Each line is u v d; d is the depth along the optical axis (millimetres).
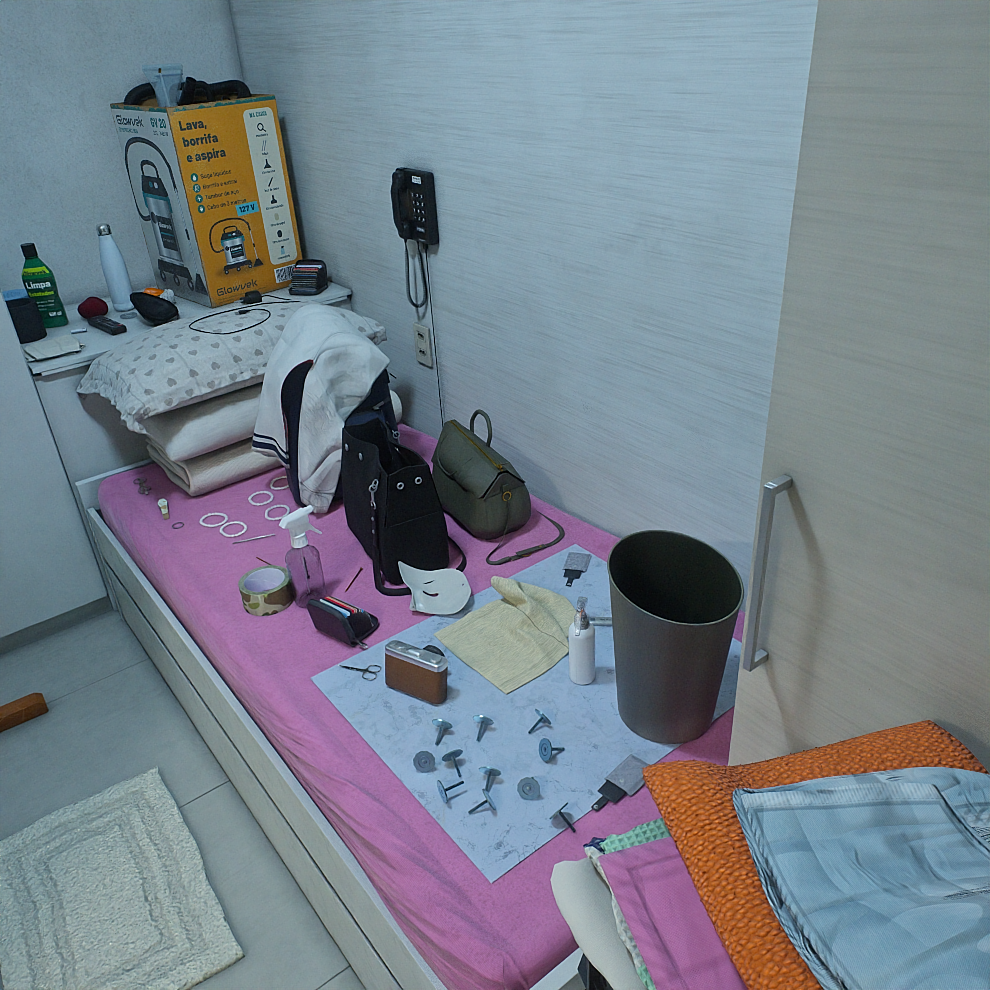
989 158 647
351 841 1375
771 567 966
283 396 2051
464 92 1996
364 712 1553
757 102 1411
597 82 1667
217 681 1788
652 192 1651
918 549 809
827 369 820
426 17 2013
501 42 1841
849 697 941
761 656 1012
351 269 2749
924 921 554
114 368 2169
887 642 875
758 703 1062
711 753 1428
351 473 1969
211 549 2070
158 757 2163
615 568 1456
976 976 505
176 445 2168
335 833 1439
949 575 793
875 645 888
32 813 2032
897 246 725
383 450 2074
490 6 1830
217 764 2130
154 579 2083
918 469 780
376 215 2507
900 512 810
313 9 2393
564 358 2040
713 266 1596
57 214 2705
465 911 1197
